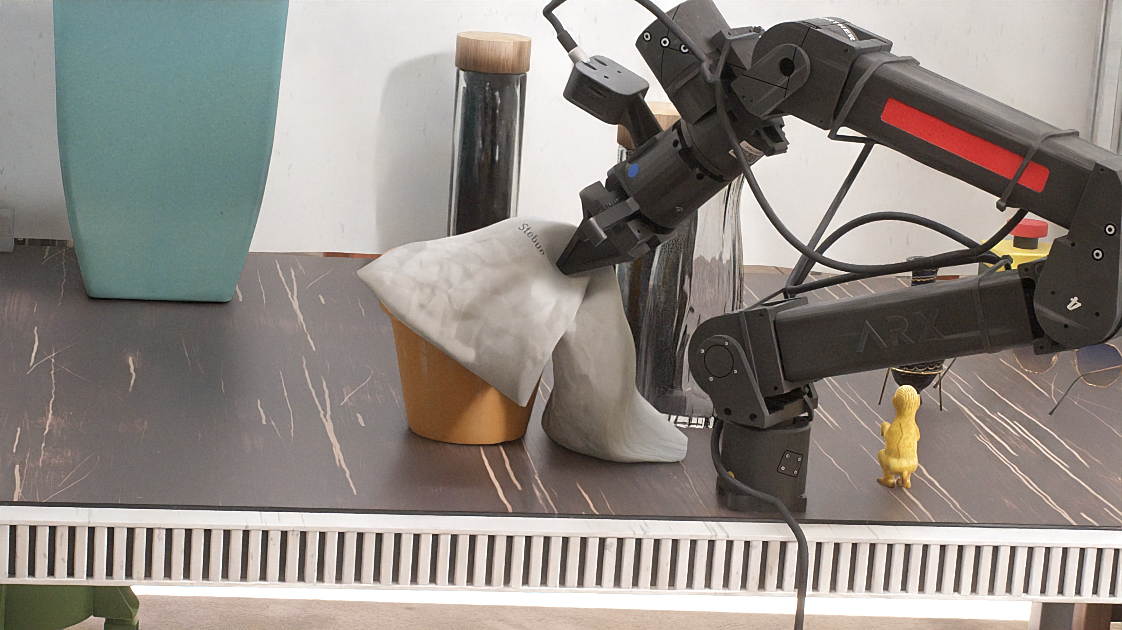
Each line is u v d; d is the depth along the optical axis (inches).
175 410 81.16
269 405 82.49
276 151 104.21
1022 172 69.44
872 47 72.11
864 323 72.44
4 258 100.42
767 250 109.11
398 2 103.87
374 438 79.66
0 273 97.88
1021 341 70.18
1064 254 68.50
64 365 85.51
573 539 72.53
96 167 92.65
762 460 74.66
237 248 94.45
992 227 110.04
